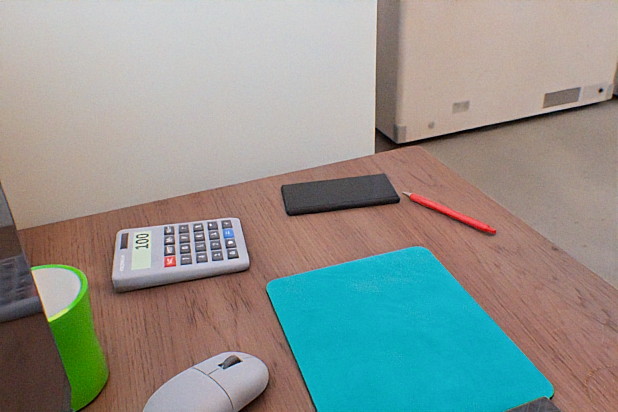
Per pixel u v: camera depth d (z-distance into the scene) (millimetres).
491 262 626
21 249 293
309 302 574
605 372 486
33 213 758
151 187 802
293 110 829
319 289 591
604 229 1998
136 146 768
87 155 749
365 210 732
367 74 847
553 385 476
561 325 537
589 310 553
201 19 725
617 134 2678
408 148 889
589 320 541
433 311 555
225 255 635
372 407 459
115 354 529
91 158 753
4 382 232
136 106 744
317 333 535
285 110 825
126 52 710
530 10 2530
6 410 228
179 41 728
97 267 649
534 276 602
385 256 637
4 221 272
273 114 820
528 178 2342
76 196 769
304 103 831
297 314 559
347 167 841
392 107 2558
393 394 470
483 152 2572
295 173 831
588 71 2815
